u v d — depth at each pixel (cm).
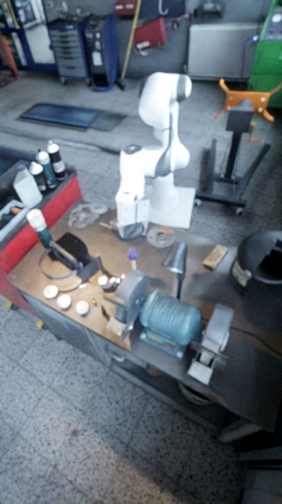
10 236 134.9
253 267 95.8
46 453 156.9
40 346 198.8
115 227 133.7
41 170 143.1
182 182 291.5
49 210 154.6
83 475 148.0
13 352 199.1
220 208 258.5
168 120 99.7
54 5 479.9
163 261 72.7
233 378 92.5
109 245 139.4
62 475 149.4
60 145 384.3
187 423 155.5
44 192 151.7
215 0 361.9
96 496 141.7
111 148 357.9
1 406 176.9
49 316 147.9
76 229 150.7
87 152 360.9
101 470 148.2
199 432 152.0
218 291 113.7
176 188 171.4
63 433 161.9
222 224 245.5
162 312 90.8
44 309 140.9
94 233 146.5
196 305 111.3
